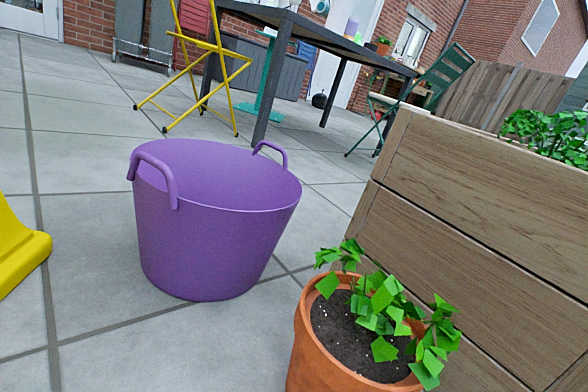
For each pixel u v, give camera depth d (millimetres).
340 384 372
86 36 3011
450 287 554
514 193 470
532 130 552
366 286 492
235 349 564
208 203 860
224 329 595
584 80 4085
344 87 5635
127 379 463
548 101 5699
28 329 485
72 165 972
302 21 1501
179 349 531
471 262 524
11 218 548
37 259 584
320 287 417
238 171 841
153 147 681
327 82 5310
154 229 548
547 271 446
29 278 566
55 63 2111
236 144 1706
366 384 357
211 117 2087
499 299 496
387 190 639
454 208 539
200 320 597
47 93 1510
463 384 548
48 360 455
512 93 6110
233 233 537
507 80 6185
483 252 509
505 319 491
